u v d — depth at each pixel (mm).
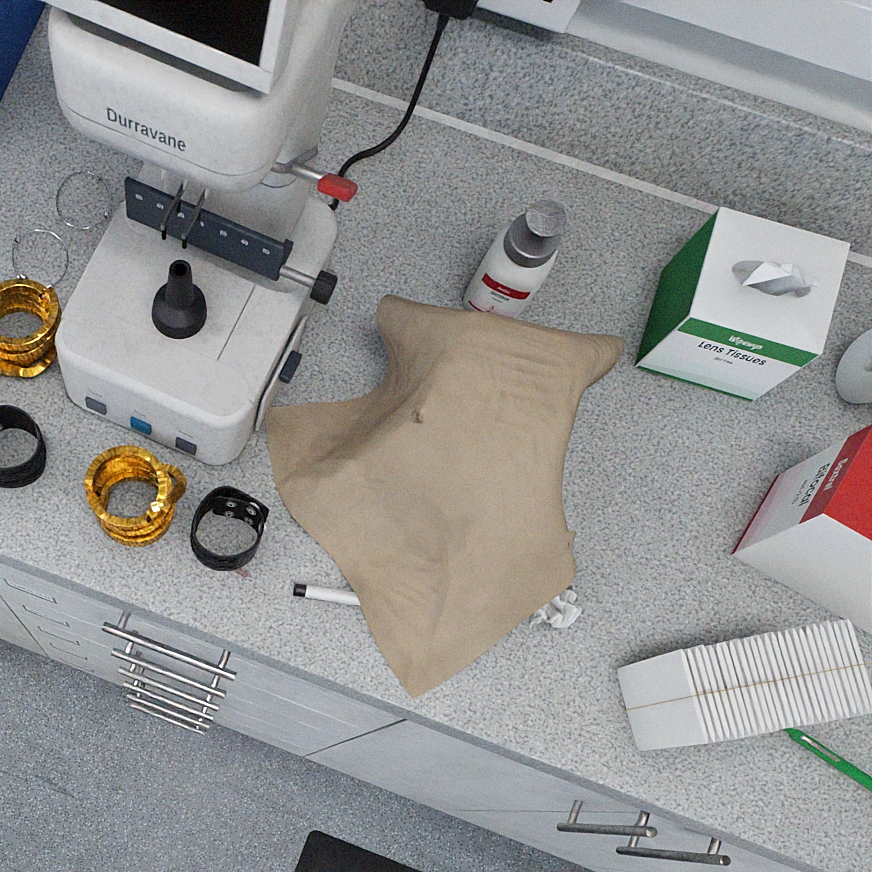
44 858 1538
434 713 657
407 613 652
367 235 709
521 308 671
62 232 715
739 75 614
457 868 1523
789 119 618
